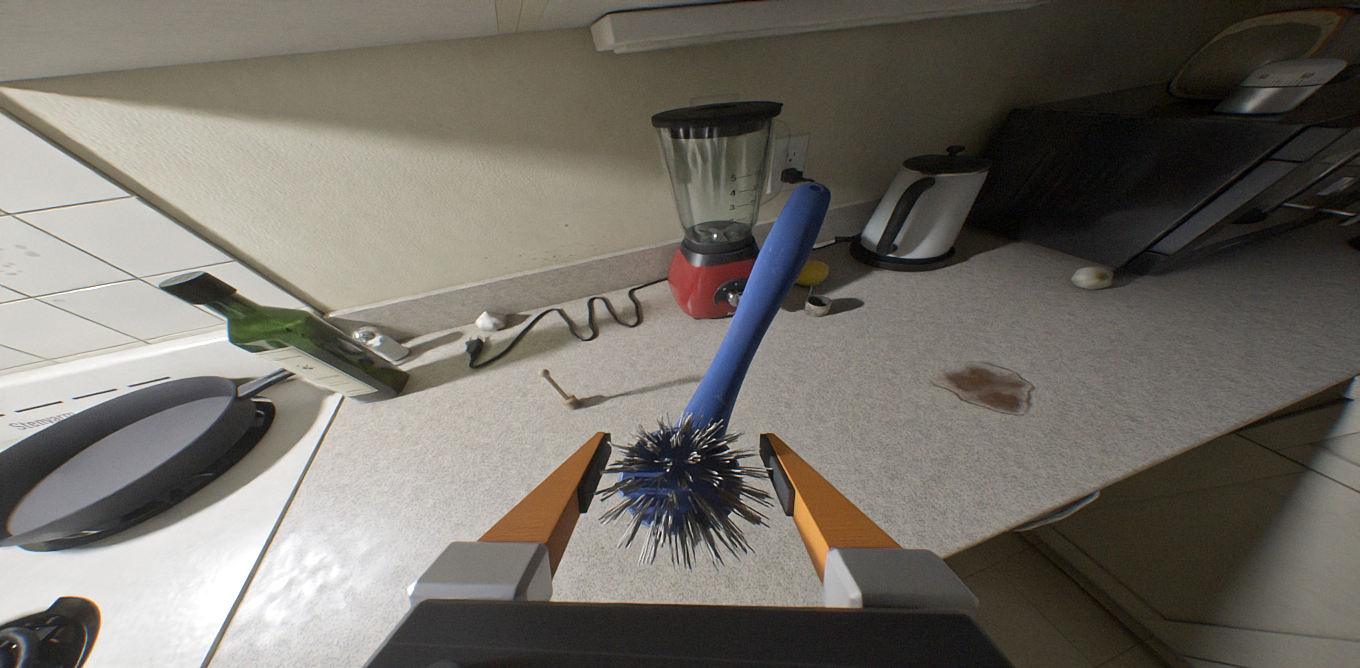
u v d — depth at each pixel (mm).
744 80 471
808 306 541
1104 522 713
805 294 604
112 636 294
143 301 449
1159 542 639
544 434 419
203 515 376
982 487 323
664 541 89
